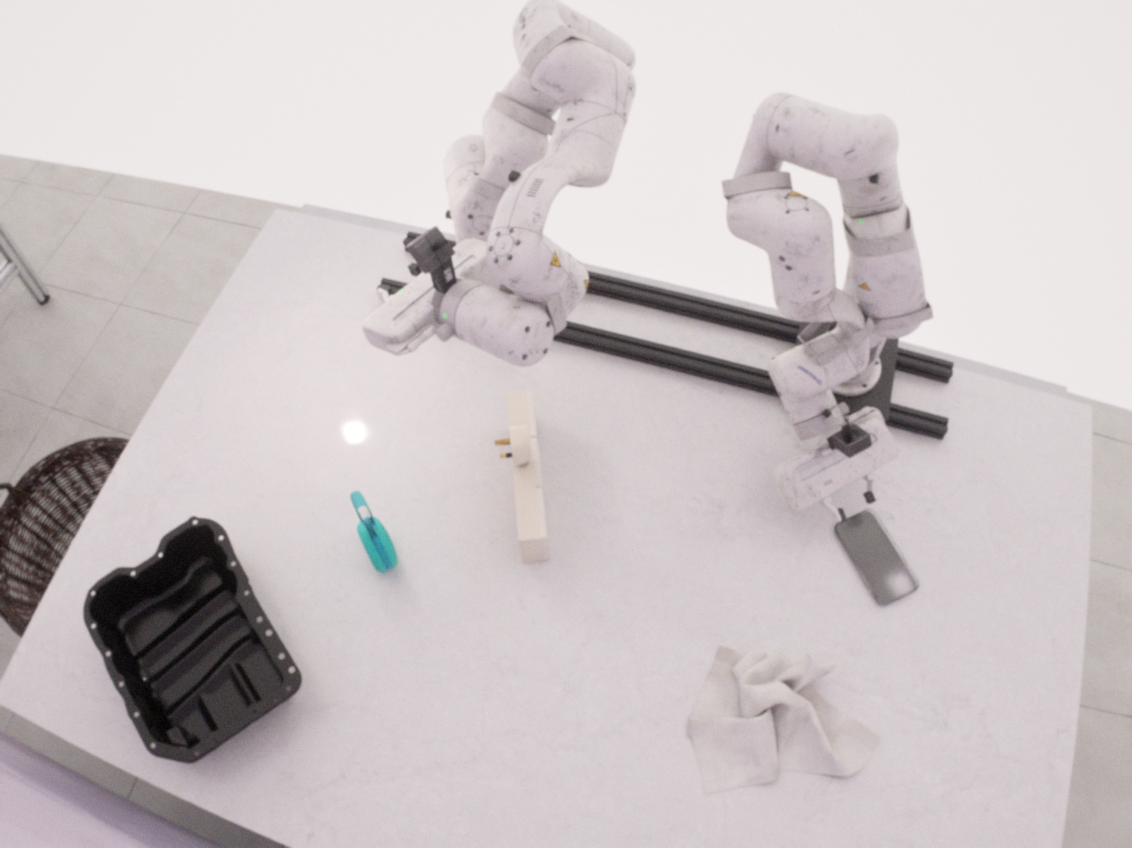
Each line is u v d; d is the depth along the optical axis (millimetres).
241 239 2754
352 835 1167
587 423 1504
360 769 1217
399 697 1272
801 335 1260
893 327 1207
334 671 1294
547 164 1028
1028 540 1363
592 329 1567
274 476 1468
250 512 1434
